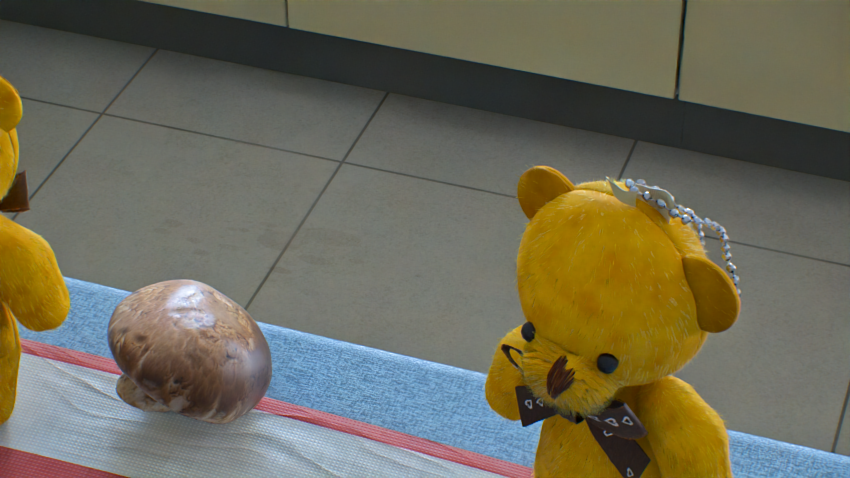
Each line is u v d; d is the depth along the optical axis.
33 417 0.528
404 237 2.023
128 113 2.211
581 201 0.414
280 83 2.258
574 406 0.419
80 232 2.034
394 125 2.187
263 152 2.147
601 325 0.408
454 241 2.017
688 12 1.966
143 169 2.123
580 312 0.409
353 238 2.022
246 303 1.939
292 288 1.957
